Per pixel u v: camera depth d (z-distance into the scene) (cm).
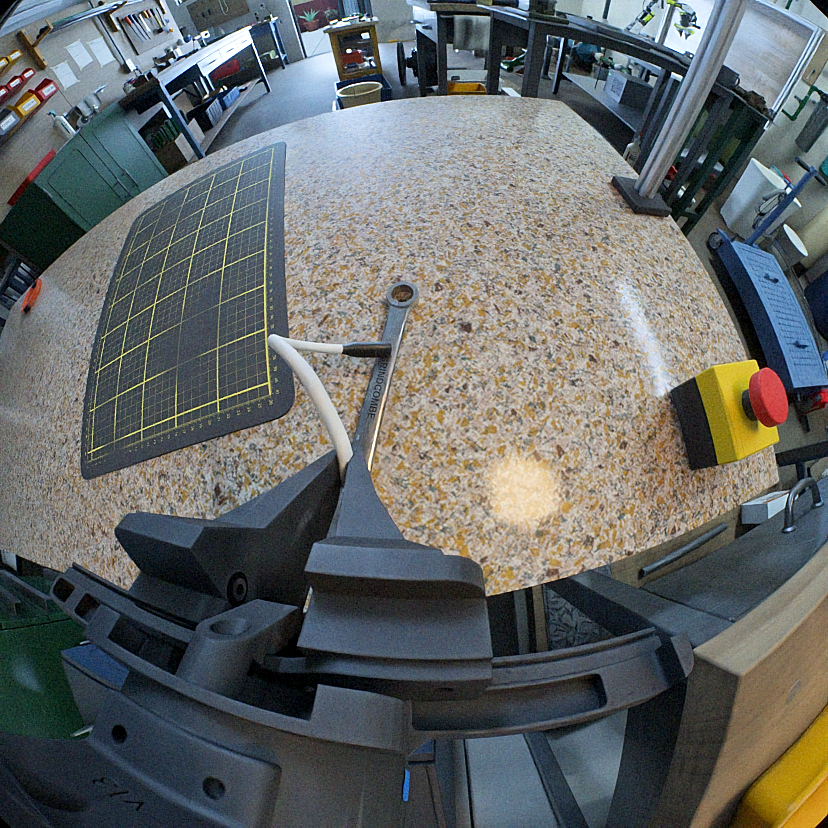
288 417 22.2
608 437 20.1
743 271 87.2
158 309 26.4
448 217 26.2
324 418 11.1
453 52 207.1
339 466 11.6
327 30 109.5
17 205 39.0
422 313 23.5
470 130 31.0
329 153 31.3
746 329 96.5
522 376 21.7
